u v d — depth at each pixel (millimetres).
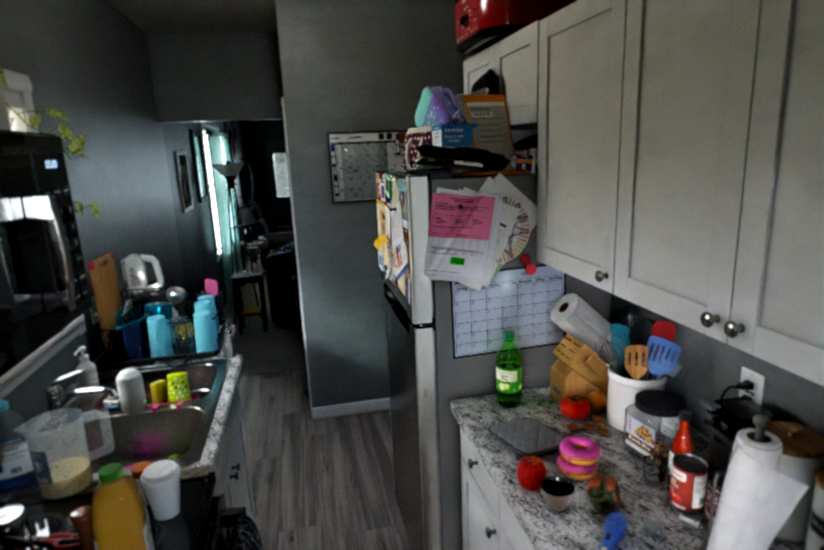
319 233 3358
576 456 1352
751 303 938
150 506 1329
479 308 1798
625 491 1314
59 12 2292
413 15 3193
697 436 1544
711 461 1332
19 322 966
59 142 1201
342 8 3100
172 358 2262
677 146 1096
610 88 1294
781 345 885
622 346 1585
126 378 1716
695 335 1542
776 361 897
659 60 1125
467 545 1909
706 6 986
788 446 1100
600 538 1161
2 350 902
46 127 2080
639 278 1262
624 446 1510
